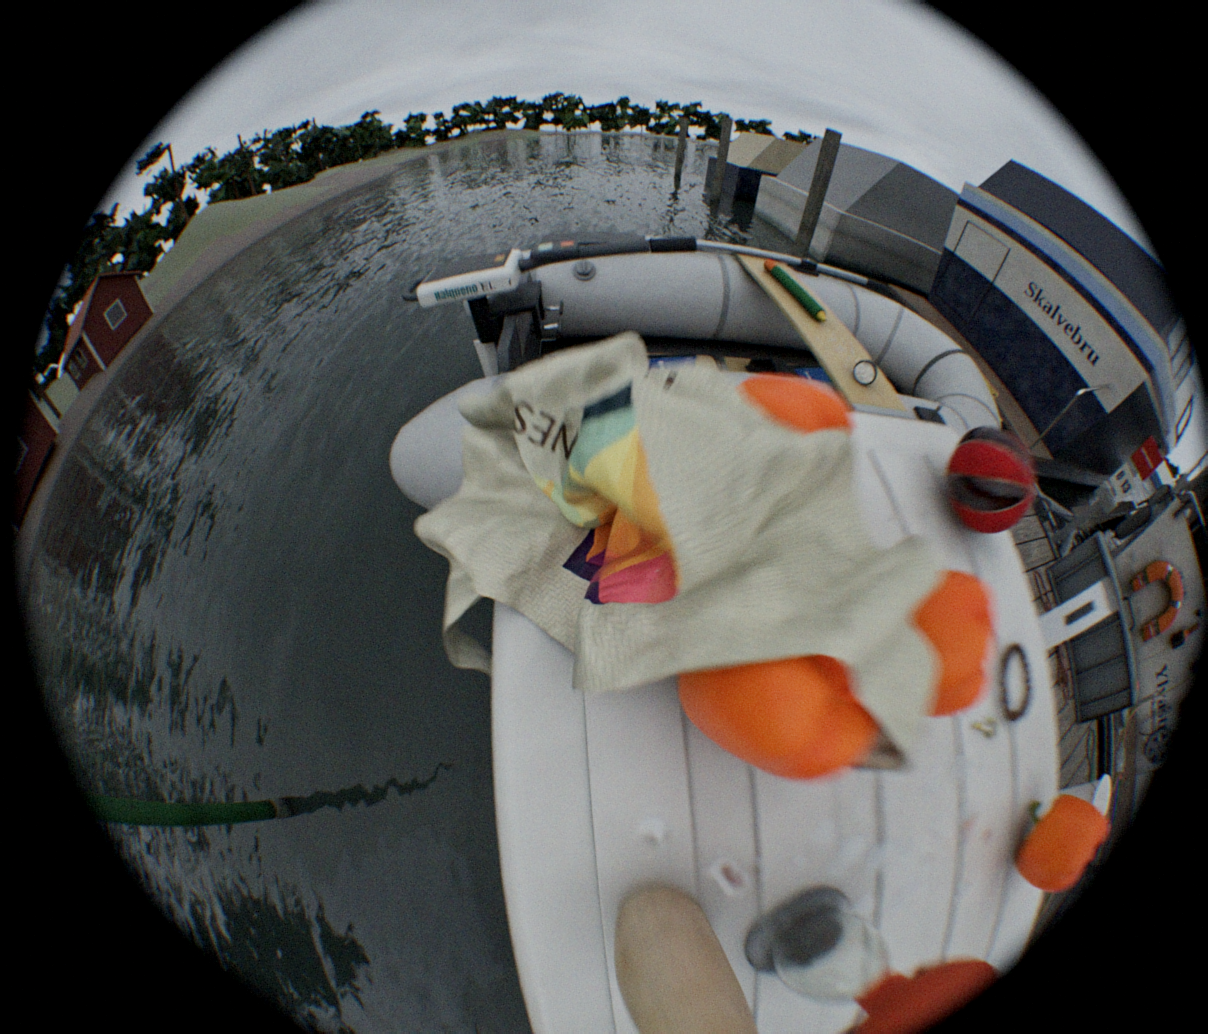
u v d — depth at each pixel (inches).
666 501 4.63
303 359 79.36
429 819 31.89
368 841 28.33
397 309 90.17
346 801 30.83
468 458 9.26
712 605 5.06
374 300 95.68
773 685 3.85
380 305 92.95
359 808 30.74
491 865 29.59
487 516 8.30
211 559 46.05
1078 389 36.99
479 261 27.36
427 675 41.89
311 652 41.09
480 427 10.23
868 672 3.65
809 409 6.56
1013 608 7.68
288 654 40.22
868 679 3.75
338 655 41.57
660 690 6.97
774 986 2.77
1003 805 4.29
